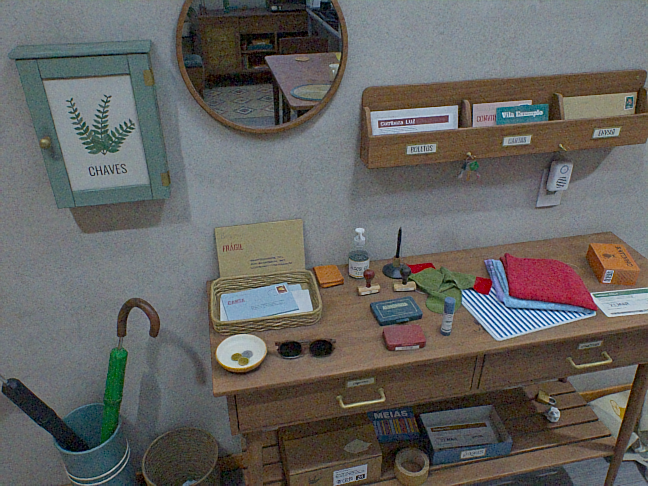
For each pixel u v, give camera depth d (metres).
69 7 1.109
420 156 1.365
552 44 1.370
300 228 1.472
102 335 1.532
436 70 1.341
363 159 1.384
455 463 1.682
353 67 1.294
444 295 1.412
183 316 1.557
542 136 1.409
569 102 1.444
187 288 1.511
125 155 1.221
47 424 1.431
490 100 1.399
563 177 1.535
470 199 1.558
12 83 1.159
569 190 1.616
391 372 1.274
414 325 1.311
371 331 1.327
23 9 1.094
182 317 1.558
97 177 1.233
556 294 1.371
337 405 1.293
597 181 1.621
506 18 1.311
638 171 1.634
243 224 1.446
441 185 1.514
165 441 1.734
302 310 1.380
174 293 1.511
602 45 1.400
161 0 1.138
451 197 1.541
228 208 1.413
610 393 2.159
